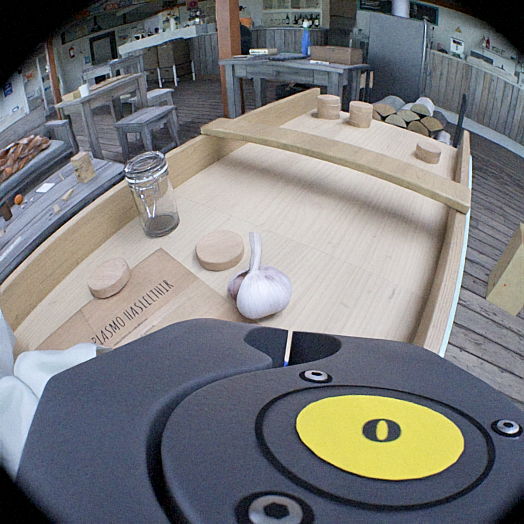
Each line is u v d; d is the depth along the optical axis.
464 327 1.137
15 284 0.245
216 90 3.863
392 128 0.609
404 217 0.373
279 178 0.436
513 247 1.050
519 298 1.077
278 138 0.381
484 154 2.489
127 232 0.364
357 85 1.529
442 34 3.436
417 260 0.320
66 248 0.302
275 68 1.449
